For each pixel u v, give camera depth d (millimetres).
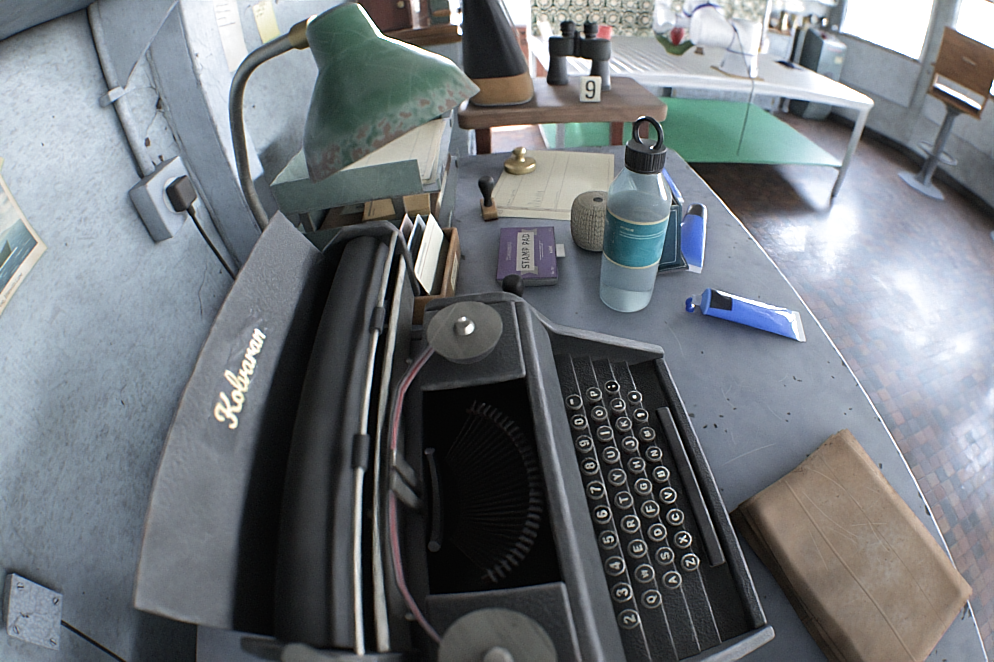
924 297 1593
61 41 143
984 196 2414
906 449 1029
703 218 615
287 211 504
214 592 103
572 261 572
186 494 118
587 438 290
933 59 2449
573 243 603
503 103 850
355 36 210
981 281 1707
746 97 3296
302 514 142
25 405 138
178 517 108
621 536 256
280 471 178
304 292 261
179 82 340
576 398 316
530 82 865
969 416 1078
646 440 317
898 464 328
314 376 199
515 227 604
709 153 2100
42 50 122
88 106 214
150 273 351
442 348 257
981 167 2366
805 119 3586
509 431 243
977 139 2279
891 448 343
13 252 138
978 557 680
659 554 239
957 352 1321
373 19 1051
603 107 870
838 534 270
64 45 150
